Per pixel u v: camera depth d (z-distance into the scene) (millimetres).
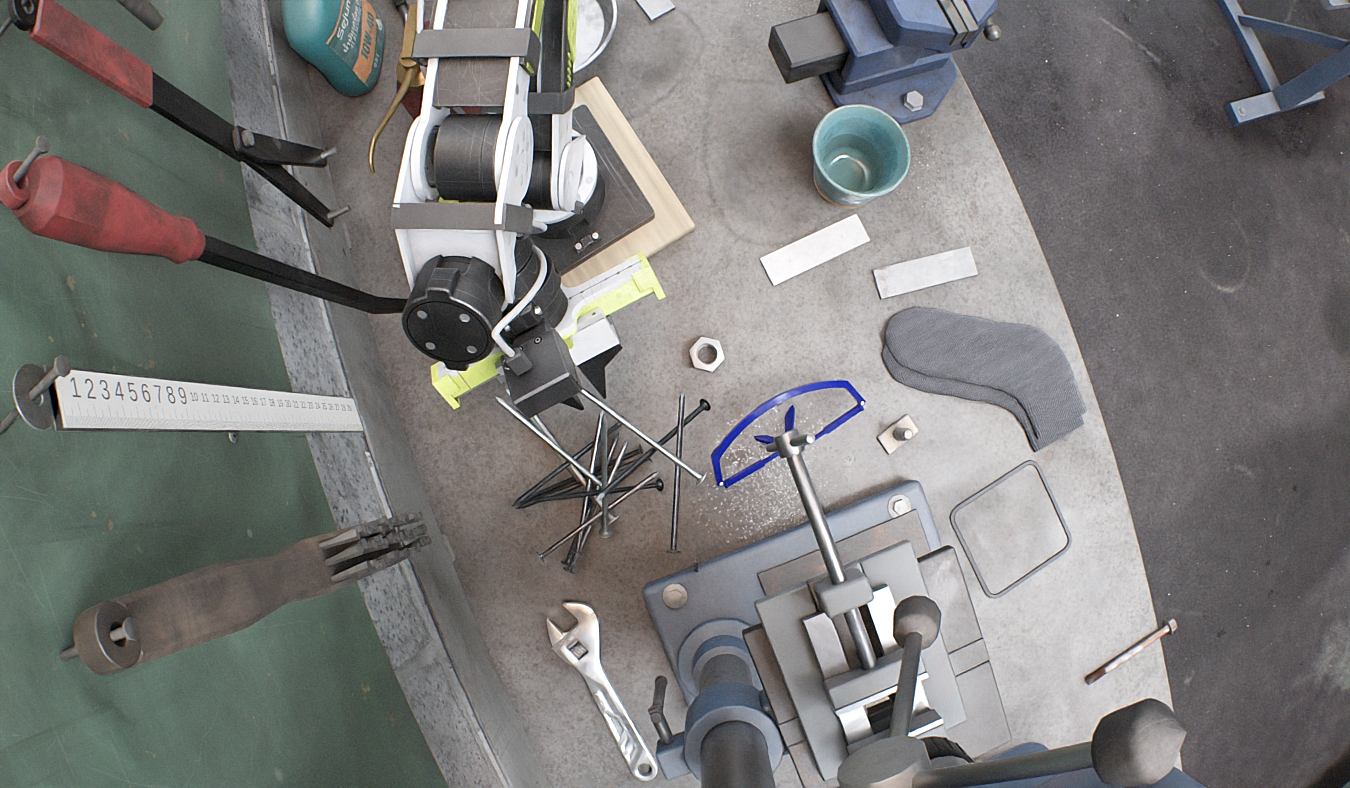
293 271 453
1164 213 1658
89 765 192
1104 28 1675
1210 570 1628
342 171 786
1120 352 1645
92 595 235
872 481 776
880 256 784
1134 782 164
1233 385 1644
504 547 773
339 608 452
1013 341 767
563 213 687
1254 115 1630
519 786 679
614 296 581
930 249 784
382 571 610
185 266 391
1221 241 1657
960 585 511
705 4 793
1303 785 1603
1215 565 1628
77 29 252
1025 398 765
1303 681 1616
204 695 284
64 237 241
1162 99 1669
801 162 787
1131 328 1647
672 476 776
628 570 772
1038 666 769
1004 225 786
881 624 490
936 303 782
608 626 770
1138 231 1656
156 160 377
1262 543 1630
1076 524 775
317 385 611
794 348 780
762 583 737
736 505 775
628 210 756
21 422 220
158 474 313
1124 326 1647
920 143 788
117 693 227
